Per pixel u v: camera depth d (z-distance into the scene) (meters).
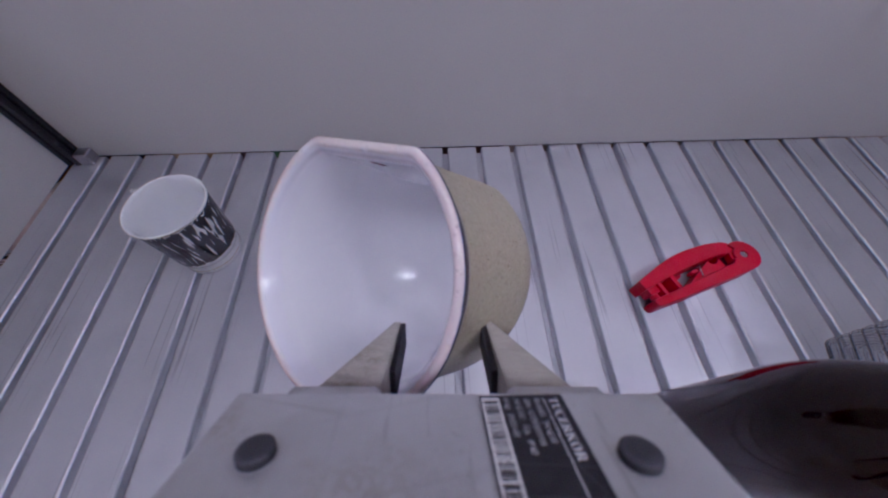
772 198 0.451
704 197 0.453
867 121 0.484
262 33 0.365
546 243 0.420
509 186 0.467
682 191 0.459
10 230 0.427
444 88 0.425
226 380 0.342
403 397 0.065
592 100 0.445
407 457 0.052
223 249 0.389
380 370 0.099
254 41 0.372
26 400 0.335
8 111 0.422
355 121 0.465
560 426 0.057
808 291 0.389
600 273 0.398
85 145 0.490
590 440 0.054
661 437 0.054
